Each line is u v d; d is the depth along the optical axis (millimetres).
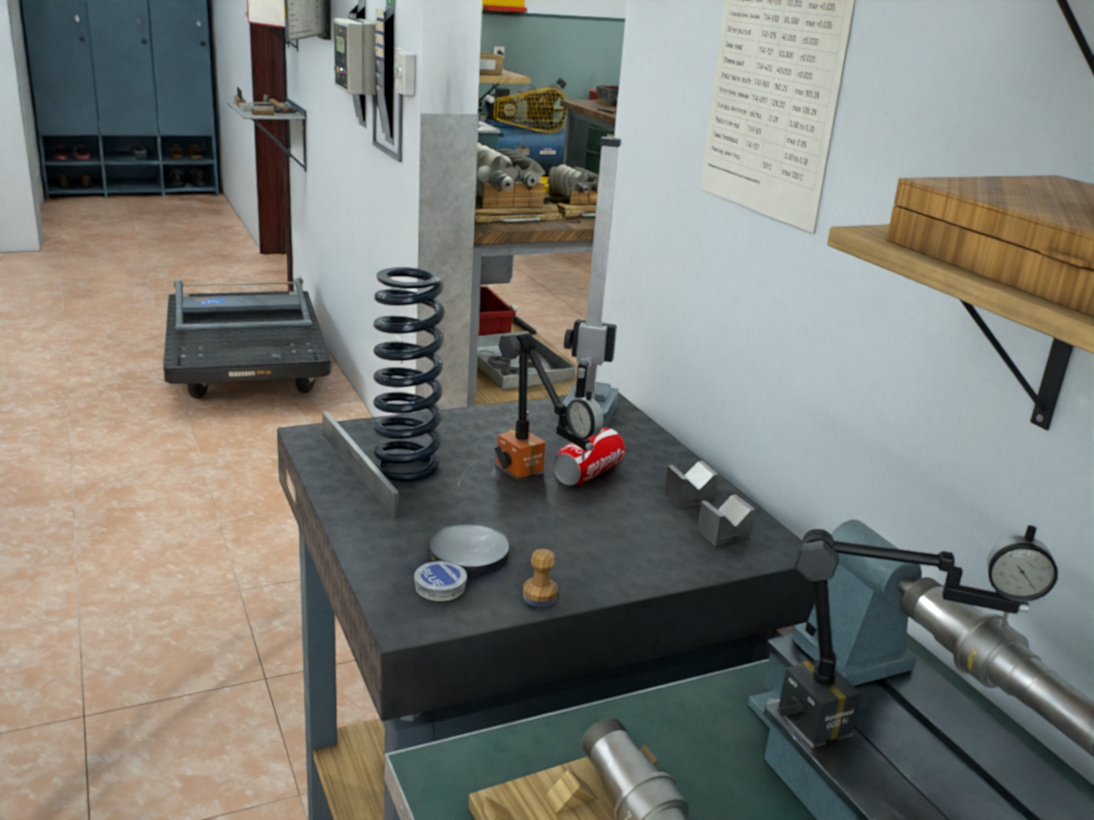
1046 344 1107
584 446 1437
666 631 1319
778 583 1371
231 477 3368
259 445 3598
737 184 1585
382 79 3181
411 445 1585
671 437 1733
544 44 8055
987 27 1133
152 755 2200
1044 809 952
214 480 3342
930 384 1267
